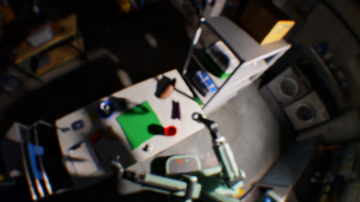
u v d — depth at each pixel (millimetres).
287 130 2434
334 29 1282
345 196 700
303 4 1571
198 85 1499
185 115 1355
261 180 1860
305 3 1499
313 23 1588
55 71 2127
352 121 1182
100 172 970
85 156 990
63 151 952
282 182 1430
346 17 991
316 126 1991
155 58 2692
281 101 2435
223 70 1059
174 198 828
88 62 2366
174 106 1374
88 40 2607
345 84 1357
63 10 3003
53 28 1637
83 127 1097
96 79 2251
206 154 2073
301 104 2000
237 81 1208
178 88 1471
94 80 2234
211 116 2375
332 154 1516
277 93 2461
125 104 1255
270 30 792
